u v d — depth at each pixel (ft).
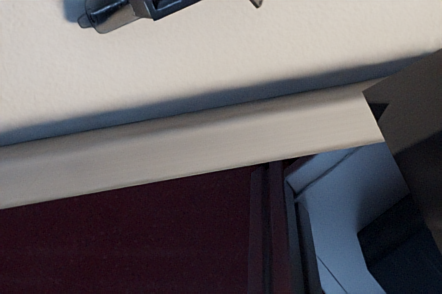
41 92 0.725
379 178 3.084
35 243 3.680
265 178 3.380
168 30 0.713
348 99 0.673
